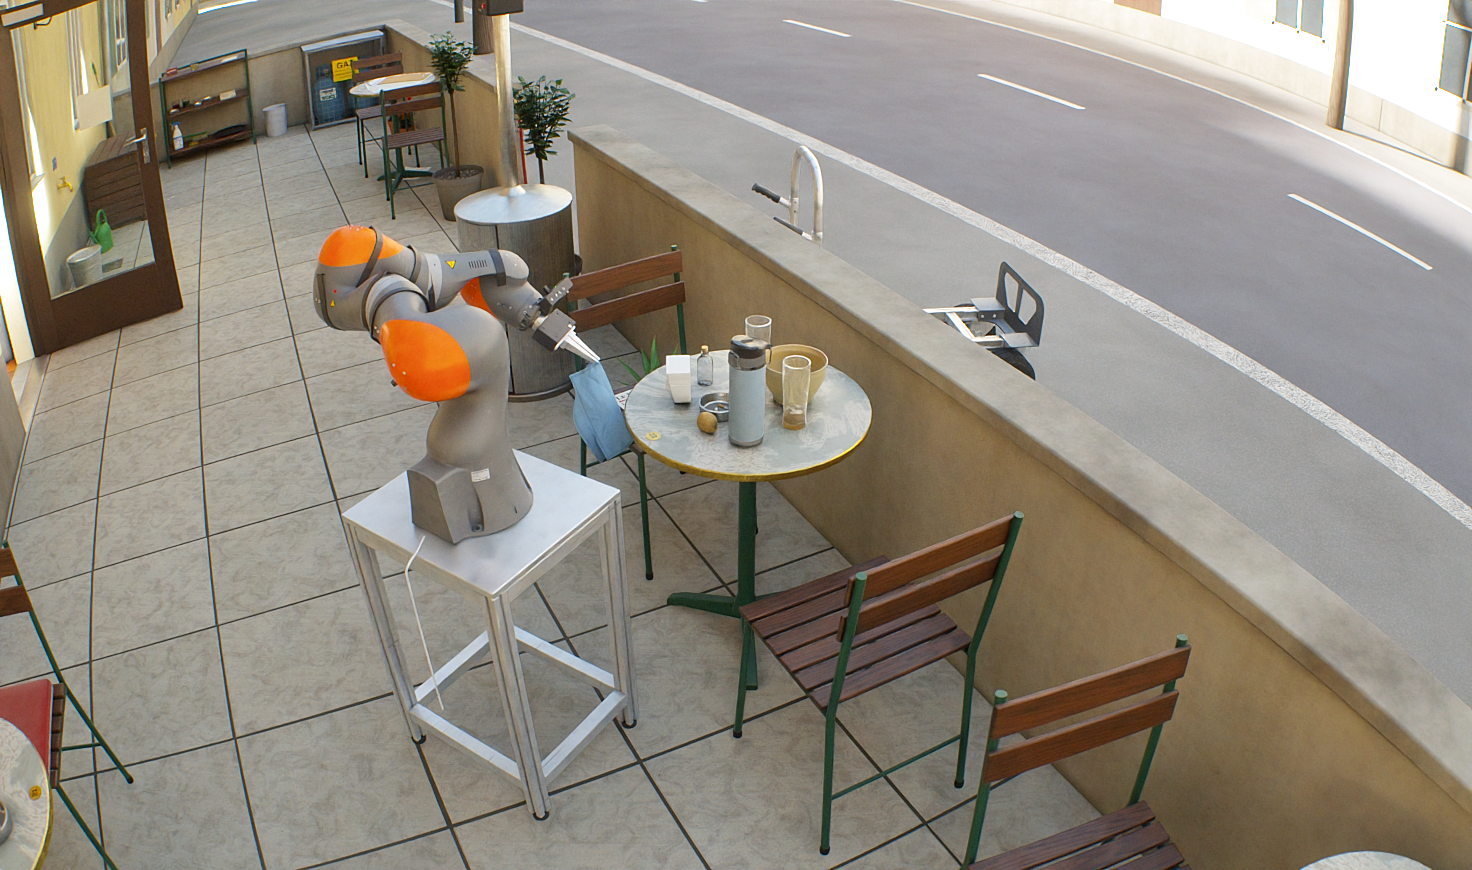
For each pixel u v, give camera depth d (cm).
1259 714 169.1
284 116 799.0
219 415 380.2
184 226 599.6
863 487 287.0
